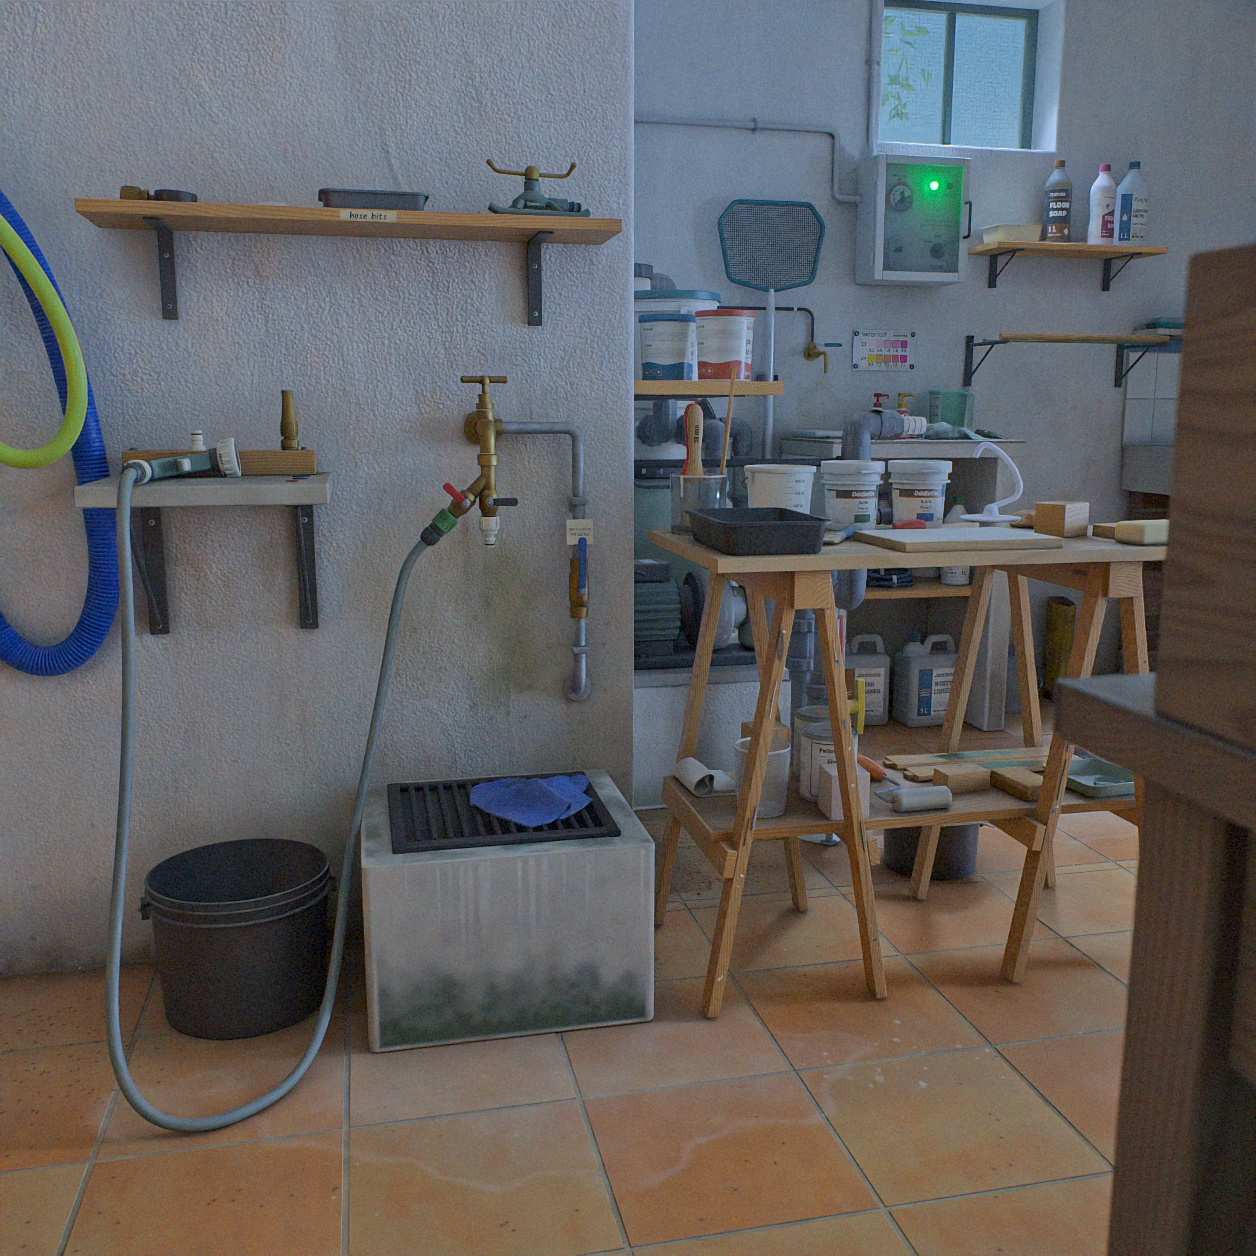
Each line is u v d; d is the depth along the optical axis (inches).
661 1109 67.26
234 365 79.71
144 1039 74.52
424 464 83.68
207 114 76.89
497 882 72.73
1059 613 158.54
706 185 143.32
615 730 90.18
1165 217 157.63
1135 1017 19.67
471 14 79.33
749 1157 62.98
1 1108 67.18
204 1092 68.82
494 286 82.61
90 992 80.48
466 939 72.91
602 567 87.85
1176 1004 18.64
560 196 82.61
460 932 72.74
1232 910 17.86
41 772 81.40
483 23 79.58
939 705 147.61
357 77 78.53
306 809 85.80
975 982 82.22
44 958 83.63
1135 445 158.67
